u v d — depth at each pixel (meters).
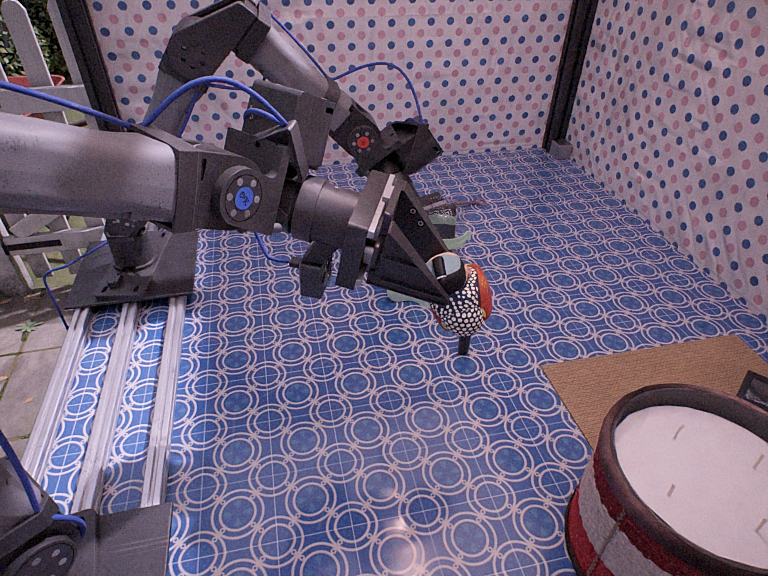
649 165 1.035
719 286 0.899
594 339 0.791
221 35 0.653
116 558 0.502
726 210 0.872
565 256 0.964
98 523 0.526
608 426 0.475
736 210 0.853
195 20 0.678
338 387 0.709
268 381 0.716
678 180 0.966
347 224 0.464
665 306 0.855
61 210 0.314
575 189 1.175
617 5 1.066
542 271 0.926
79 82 1.834
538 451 0.634
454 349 0.769
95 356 0.748
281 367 0.736
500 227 1.042
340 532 0.552
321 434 0.649
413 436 0.648
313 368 0.736
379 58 1.132
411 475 0.606
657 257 0.966
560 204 1.119
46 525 0.372
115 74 1.041
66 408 0.675
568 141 1.301
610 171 1.155
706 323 0.823
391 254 0.471
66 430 0.648
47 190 0.296
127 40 1.010
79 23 0.943
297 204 0.461
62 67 4.368
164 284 0.838
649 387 0.512
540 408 0.686
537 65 1.220
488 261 0.948
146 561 0.501
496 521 0.564
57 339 2.036
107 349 0.759
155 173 0.346
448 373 0.732
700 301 0.866
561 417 0.675
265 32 0.659
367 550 0.538
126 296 0.801
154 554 0.506
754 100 0.797
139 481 0.595
